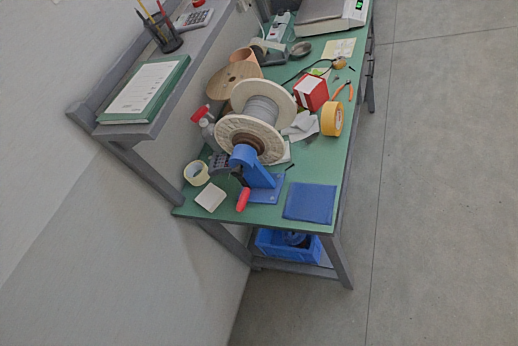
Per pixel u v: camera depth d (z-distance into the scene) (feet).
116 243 3.141
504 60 6.858
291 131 3.906
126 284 3.275
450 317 4.447
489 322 4.267
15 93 2.284
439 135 6.286
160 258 3.721
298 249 4.590
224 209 3.578
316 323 4.993
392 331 4.582
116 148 2.927
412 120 6.736
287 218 3.187
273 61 4.941
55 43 2.528
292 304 5.295
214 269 4.802
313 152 3.633
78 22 2.696
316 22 4.880
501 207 5.086
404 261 5.098
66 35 2.606
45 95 2.474
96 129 2.698
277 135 3.005
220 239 4.581
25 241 2.382
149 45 3.438
